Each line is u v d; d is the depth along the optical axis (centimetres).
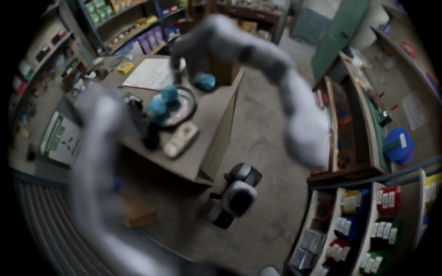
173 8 106.4
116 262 6.2
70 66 39.9
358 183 54.5
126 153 124.3
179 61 26.9
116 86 48.0
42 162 33.8
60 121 47.6
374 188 39.3
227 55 18.0
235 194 39.1
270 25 176.7
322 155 13.9
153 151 36.1
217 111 42.2
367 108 57.0
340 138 92.4
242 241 95.6
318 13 156.0
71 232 27.9
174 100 43.3
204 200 110.8
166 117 39.9
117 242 8.3
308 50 236.3
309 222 92.6
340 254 39.3
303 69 195.2
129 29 85.9
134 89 46.5
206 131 39.3
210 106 42.9
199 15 30.6
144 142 30.6
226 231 99.6
